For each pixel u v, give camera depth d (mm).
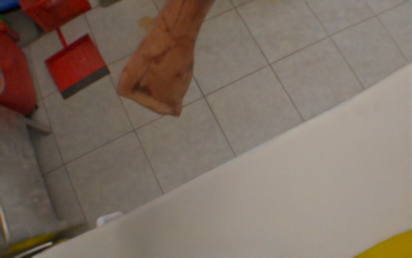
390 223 149
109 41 1183
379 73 1145
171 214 152
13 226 604
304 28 1194
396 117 165
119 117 1103
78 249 147
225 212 152
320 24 1199
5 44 945
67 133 1088
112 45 1178
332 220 151
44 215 744
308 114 1102
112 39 1185
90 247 148
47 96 1127
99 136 1085
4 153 693
